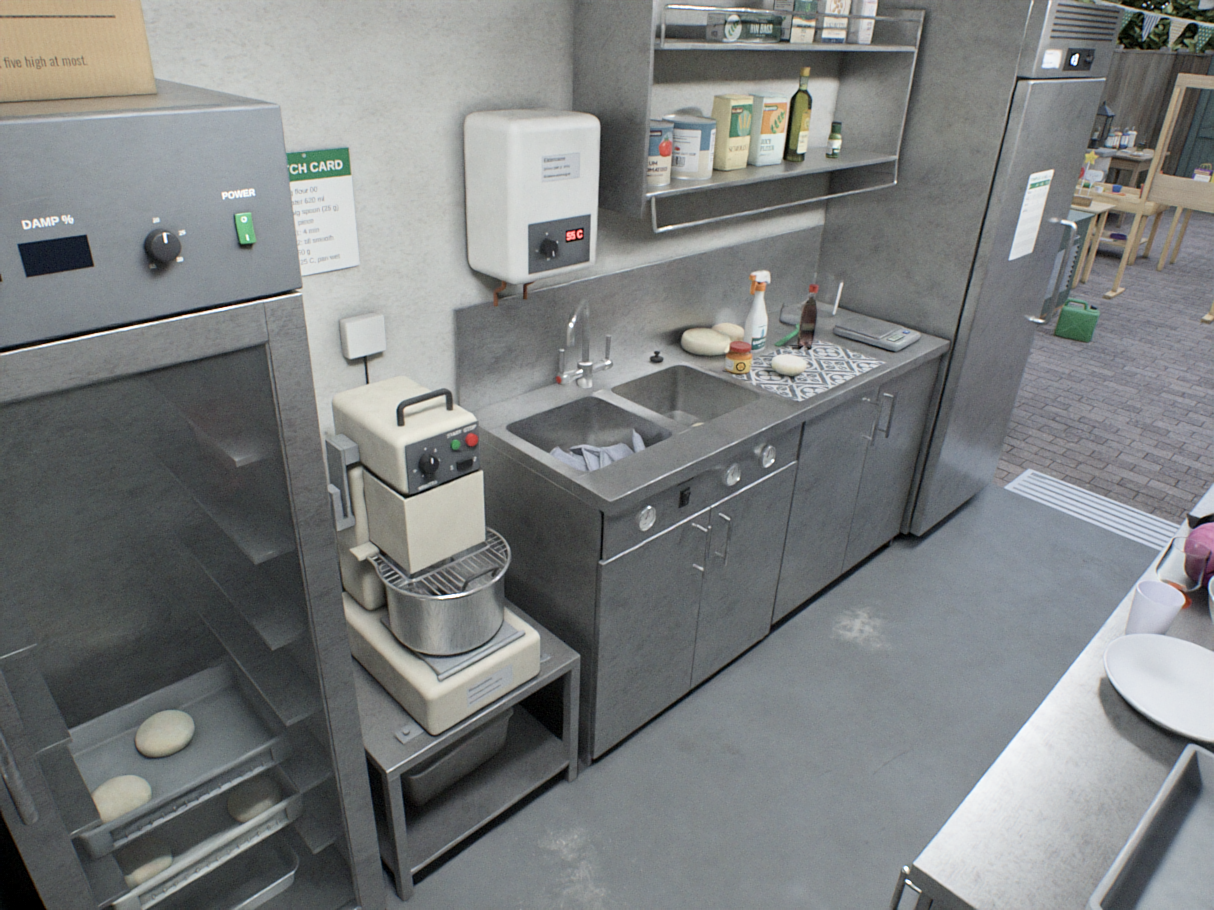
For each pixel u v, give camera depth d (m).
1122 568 3.332
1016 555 3.390
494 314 2.253
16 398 1.017
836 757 2.430
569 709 2.189
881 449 2.949
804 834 2.195
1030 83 2.565
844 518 2.942
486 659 1.900
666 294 2.719
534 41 2.042
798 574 2.843
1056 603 3.115
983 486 3.710
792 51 2.734
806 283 3.284
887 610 3.046
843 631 2.934
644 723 2.523
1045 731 1.342
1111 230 9.098
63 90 1.087
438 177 1.996
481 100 2.000
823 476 2.701
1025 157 2.731
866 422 2.780
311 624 1.468
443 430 1.731
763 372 2.647
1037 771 1.269
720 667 2.687
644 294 2.644
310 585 1.431
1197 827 1.172
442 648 1.848
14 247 0.955
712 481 2.240
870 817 2.249
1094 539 3.516
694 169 2.317
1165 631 1.514
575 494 2.018
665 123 2.233
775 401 2.456
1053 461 4.172
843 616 3.007
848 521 2.977
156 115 1.008
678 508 2.173
